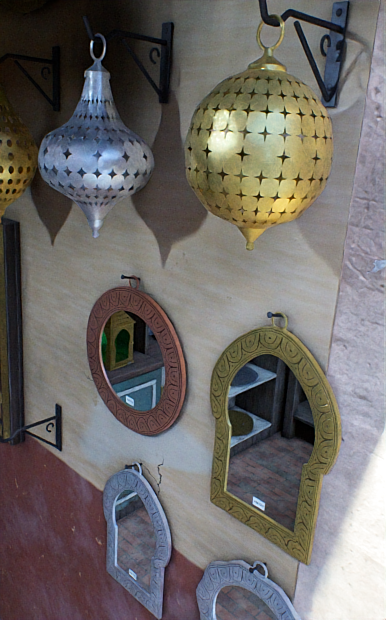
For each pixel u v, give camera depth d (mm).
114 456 1239
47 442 1371
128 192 855
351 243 752
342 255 761
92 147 792
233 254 898
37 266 1337
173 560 1149
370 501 799
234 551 1014
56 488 1457
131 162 818
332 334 798
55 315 1316
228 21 829
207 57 868
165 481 1124
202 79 882
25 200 1325
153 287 1050
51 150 806
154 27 937
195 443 1040
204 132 601
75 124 824
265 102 575
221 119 586
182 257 982
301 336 831
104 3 1014
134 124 1012
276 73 604
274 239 836
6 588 1817
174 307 1018
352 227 747
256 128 572
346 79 715
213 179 604
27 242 1351
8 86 1294
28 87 1236
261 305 875
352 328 776
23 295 1409
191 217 950
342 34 703
